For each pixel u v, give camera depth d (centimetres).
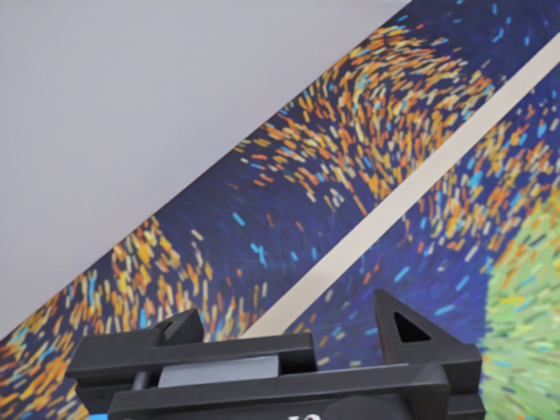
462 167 45.3
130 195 42.5
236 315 41.2
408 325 18.1
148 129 38.5
